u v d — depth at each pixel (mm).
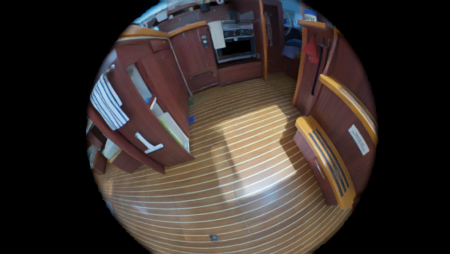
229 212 482
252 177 604
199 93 1311
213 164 697
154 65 374
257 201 503
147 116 348
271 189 533
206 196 561
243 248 303
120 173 688
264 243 306
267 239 322
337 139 317
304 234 265
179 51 779
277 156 658
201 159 732
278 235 324
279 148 691
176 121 594
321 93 354
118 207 376
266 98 1040
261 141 750
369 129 99
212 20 909
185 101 906
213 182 618
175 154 616
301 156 615
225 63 1218
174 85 679
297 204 426
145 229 326
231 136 818
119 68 144
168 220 434
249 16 700
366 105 130
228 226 421
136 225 319
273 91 1107
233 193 558
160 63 450
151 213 449
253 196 528
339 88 214
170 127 572
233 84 1312
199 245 323
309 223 307
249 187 568
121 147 322
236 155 716
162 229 372
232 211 484
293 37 986
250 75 1257
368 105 117
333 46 159
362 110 134
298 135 622
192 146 813
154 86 379
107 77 124
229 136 820
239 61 1202
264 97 1054
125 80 191
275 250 249
